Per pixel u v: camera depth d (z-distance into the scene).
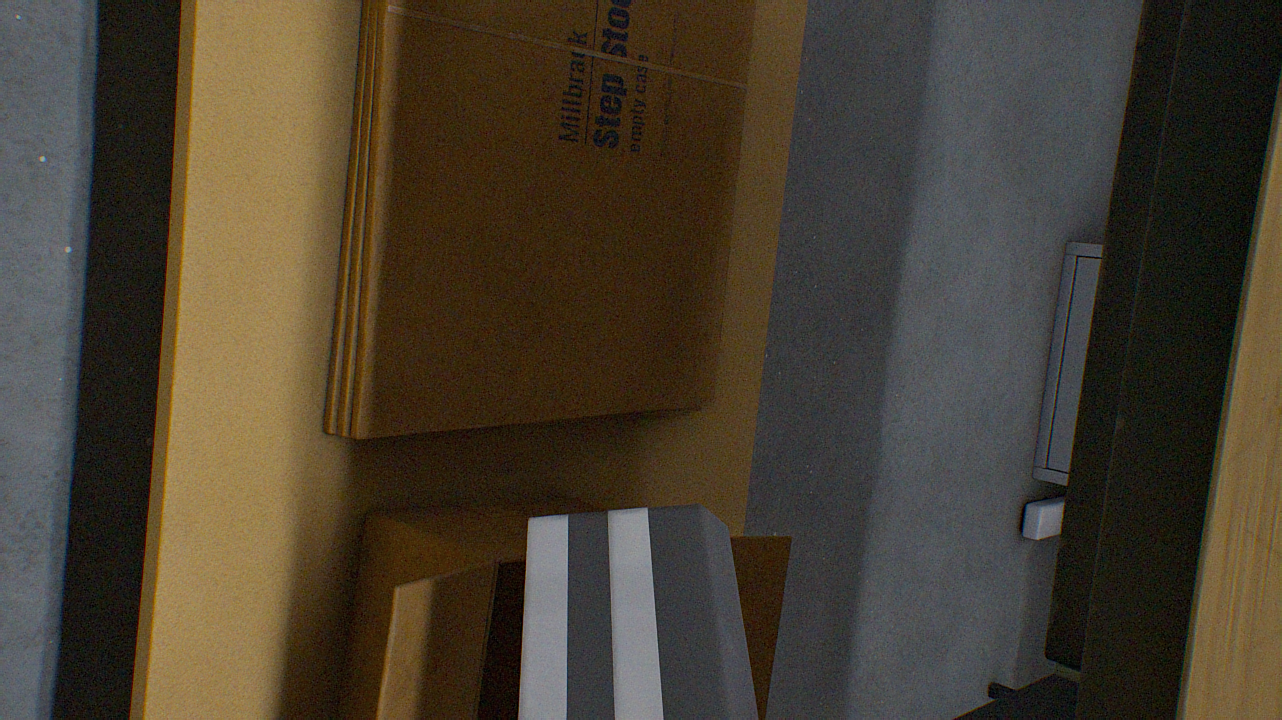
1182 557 0.375
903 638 2.000
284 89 0.805
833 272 1.697
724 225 1.112
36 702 0.980
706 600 0.088
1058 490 2.363
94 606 1.000
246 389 0.817
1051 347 2.239
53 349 0.945
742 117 1.107
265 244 0.811
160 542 0.791
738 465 1.229
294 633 0.874
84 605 0.994
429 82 0.853
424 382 0.888
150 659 0.799
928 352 1.923
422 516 0.906
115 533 1.002
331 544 0.885
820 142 1.628
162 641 0.802
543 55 0.924
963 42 1.855
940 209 1.882
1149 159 0.523
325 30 0.820
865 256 1.750
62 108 0.925
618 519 0.096
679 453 1.157
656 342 1.068
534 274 0.950
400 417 0.877
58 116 0.924
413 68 0.842
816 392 1.711
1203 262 0.371
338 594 0.896
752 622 1.012
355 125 0.841
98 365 0.971
